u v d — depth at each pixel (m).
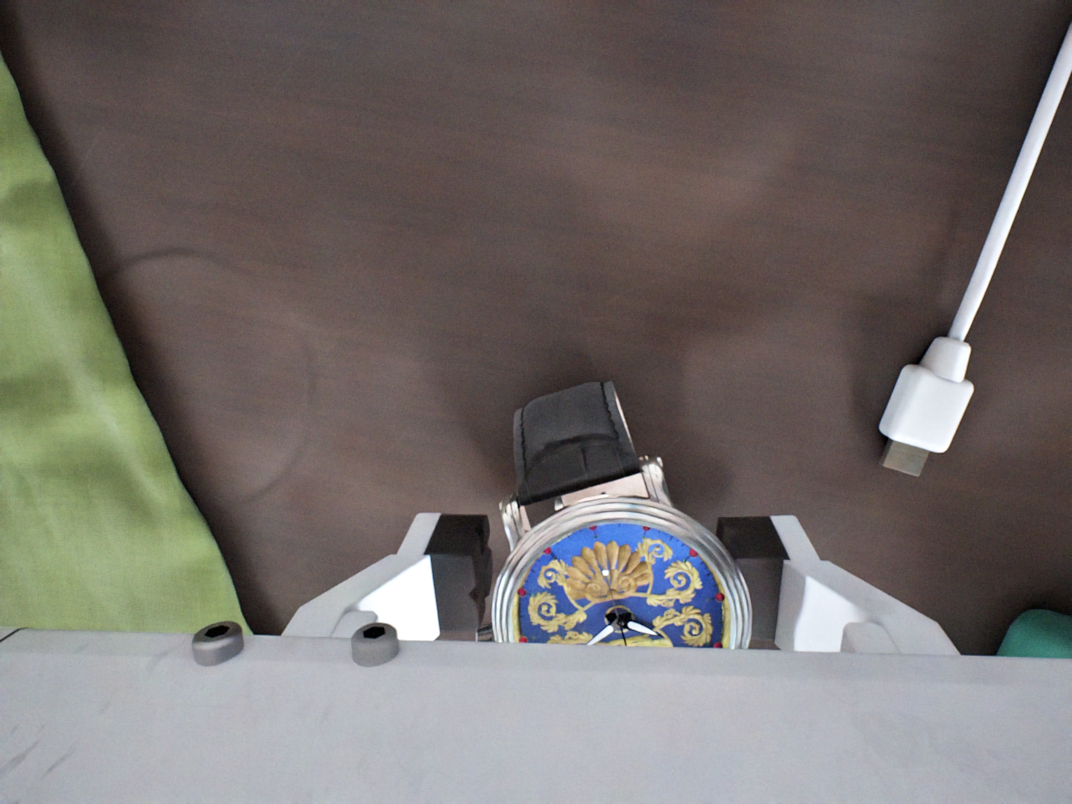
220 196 0.149
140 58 0.145
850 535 0.150
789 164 0.137
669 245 0.142
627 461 0.106
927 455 0.140
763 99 0.135
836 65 0.132
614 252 0.143
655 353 0.147
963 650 0.153
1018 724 0.067
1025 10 0.127
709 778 0.063
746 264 0.141
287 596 0.168
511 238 0.145
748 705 0.071
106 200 0.152
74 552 0.166
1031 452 0.143
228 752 0.068
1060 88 0.126
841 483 0.148
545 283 0.146
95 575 0.167
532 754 0.066
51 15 0.145
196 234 0.152
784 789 0.061
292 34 0.141
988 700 0.070
